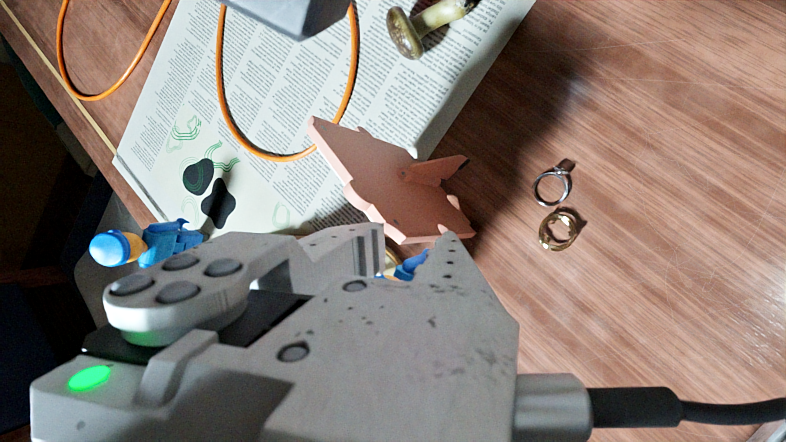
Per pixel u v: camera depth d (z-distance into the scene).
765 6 0.212
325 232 0.133
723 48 0.220
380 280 0.077
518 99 0.269
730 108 0.219
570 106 0.255
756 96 0.214
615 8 0.244
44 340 0.941
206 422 0.051
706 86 0.224
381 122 0.316
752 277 0.215
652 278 0.236
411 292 0.072
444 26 0.292
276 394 0.050
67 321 1.954
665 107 0.232
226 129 0.393
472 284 0.090
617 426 0.067
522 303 0.269
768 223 0.212
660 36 0.233
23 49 0.576
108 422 0.054
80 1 0.509
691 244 0.227
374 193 0.193
